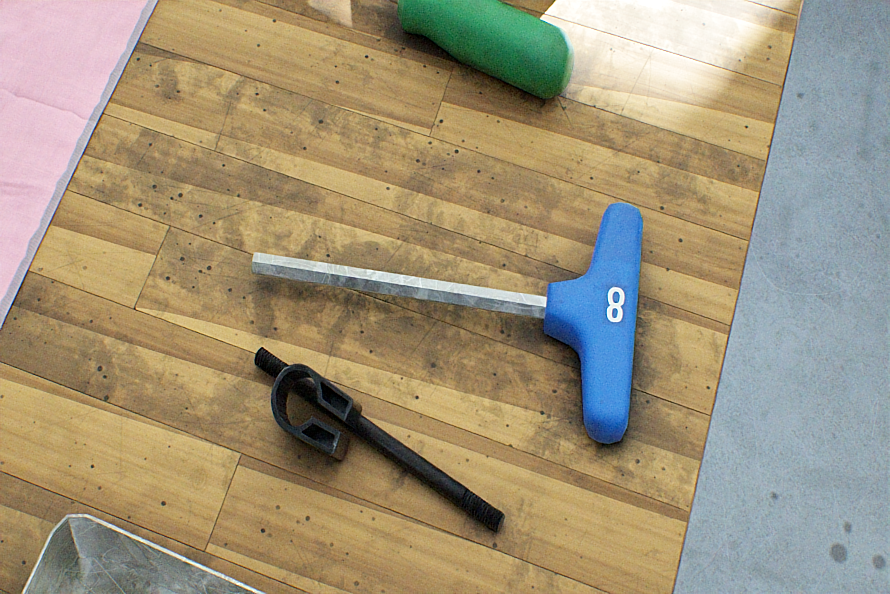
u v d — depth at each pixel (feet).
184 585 2.319
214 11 2.921
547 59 2.737
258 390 2.523
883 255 6.215
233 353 2.558
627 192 2.706
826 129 6.525
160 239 2.670
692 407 2.499
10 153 2.760
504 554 2.379
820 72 6.675
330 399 2.470
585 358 2.483
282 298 2.609
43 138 2.776
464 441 2.474
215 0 2.934
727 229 2.666
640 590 2.347
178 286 2.623
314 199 2.707
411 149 2.758
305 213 2.693
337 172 2.735
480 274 2.627
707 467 5.767
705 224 2.672
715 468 5.764
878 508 5.678
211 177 2.733
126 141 2.774
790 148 6.479
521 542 2.388
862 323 6.062
